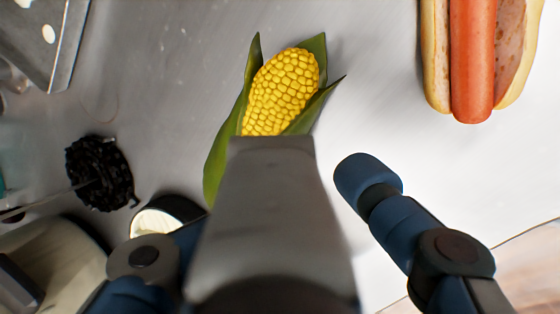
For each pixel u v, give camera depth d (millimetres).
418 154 211
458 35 151
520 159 186
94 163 341
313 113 192
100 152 330
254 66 193
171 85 283
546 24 164
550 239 1002
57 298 348
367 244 249
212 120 276
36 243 372
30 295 313
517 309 1115
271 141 75
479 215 206
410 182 219
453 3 151
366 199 126
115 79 312
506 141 187
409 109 204
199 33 254
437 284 91
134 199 355
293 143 75
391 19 192
